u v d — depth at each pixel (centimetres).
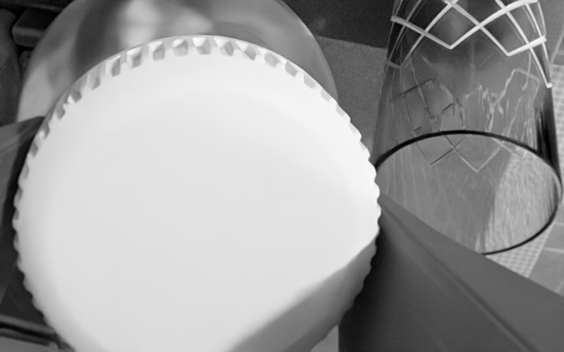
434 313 8.6
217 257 9.9
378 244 11.0
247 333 10.1
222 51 10.4
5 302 31.9
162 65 9.7
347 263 10.3
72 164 9.3
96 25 13.9
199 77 9.7
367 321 10.7
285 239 10.1
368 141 53.7
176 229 9.7
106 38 13.6
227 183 9.8
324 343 72.2
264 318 10.1
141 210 9.6
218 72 9.8
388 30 47.5
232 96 9.8
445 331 8.3
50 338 31.3
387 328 9.9
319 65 15.3
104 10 14.1
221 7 14.3
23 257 9.5
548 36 45.7
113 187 9.5
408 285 9.6
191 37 10.8
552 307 8.0
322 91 10.9
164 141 9.6
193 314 9.9
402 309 9.6
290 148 10.0
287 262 10.1
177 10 14.0
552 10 44.6
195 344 9.9
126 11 13.9
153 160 9.6
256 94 9.8
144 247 9.6
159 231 9.7
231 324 10.0
